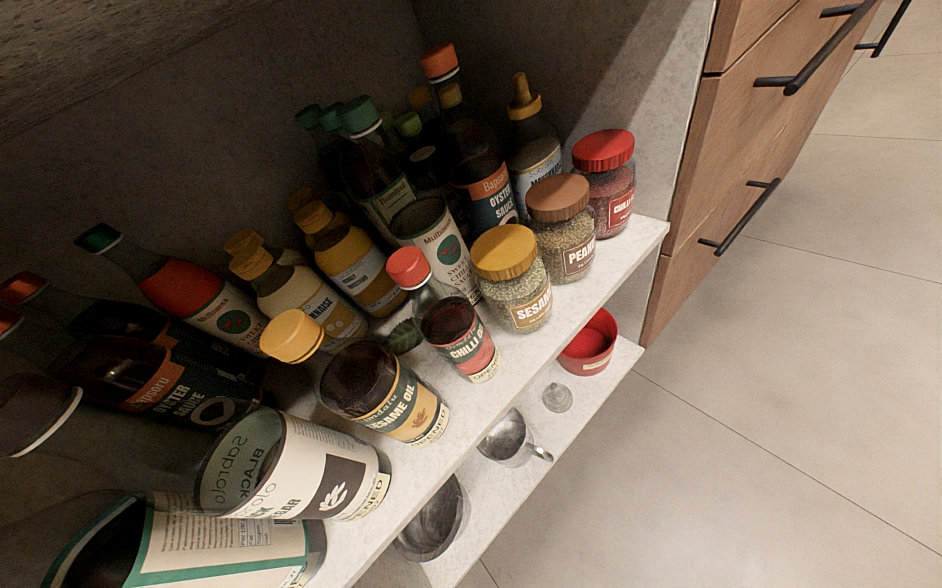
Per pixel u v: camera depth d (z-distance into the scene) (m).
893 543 0.485
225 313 0.404
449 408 0.352
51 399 0.132
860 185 0.881
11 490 0.228
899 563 0.472
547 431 0.652
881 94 1.064
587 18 0.312
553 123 0.435
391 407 0.249
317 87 0.443
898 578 0.464
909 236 0.753
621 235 0.424
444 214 0.325
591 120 0.389
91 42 0.160
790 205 0.918
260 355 0.469
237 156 0.422
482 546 0.568
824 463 0.565
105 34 0.159
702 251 0.585
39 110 0.249
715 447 0.632
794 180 0.968
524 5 0.348
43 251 0.351
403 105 0.532
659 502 0.609
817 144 1.025
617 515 0.619
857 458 0.554
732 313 0.784
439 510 0.626
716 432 0.646
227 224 0.450
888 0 1.393
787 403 0.636
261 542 0.245
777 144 0.574
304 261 0.435
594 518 0.628
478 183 0.339
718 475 0.604
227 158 0.416
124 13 0.146
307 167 0.482
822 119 1.086
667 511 0.597
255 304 0.445
